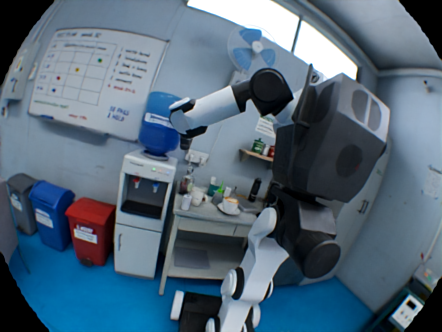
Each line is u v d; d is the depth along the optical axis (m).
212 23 1.030
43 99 0.784
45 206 0.720
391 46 1.025
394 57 1.149
